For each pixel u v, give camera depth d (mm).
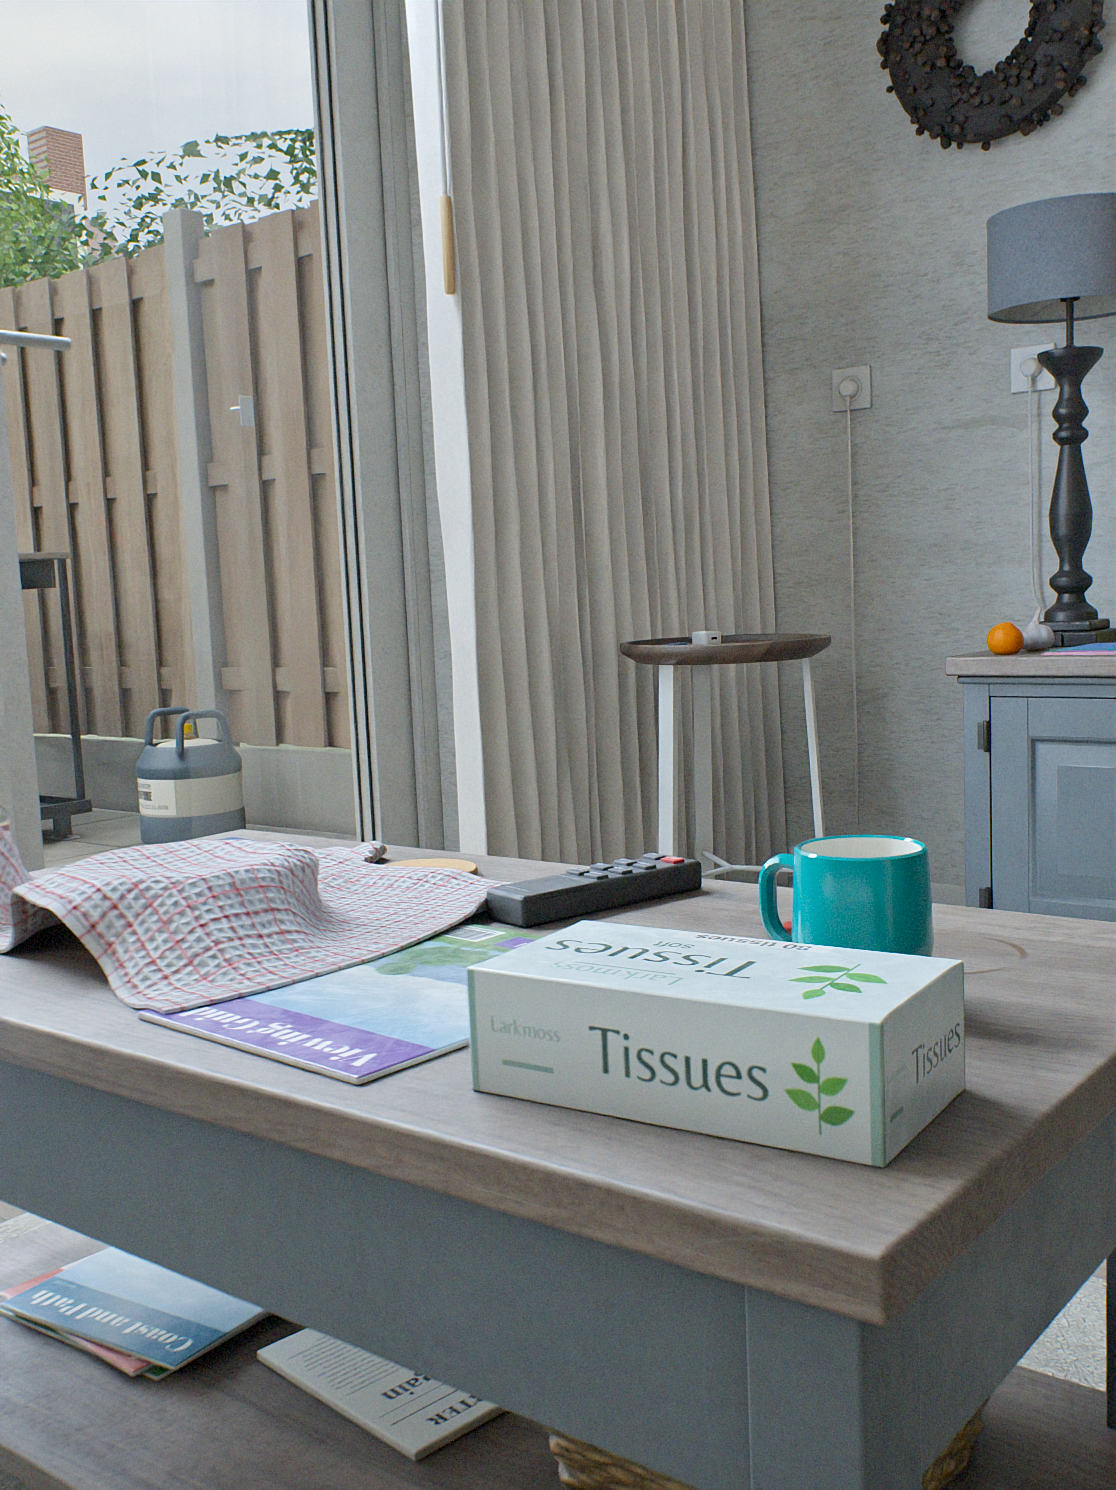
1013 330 2746
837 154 2921
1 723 1998
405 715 2752
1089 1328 1336
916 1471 629
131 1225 913
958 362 2818
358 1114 726
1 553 2093
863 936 818
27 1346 1185
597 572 2645
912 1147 651
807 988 677
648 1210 617
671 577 2800
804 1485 608
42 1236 1391
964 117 2666
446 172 2298
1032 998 865
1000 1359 729
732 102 2948
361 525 2652
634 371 2732
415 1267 755
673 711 2421
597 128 2605
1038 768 2366
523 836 2496
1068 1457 978
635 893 1159
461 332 2324
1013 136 2704
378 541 2680
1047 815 2363
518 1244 708
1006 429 2776
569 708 2604
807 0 2922
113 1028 888
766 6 2978
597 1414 689
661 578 2807
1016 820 2391
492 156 2370
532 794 2479
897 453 2917
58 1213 964
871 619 2994
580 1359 692
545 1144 674
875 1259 553
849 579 3014
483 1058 743
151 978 958
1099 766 2299
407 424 2700
